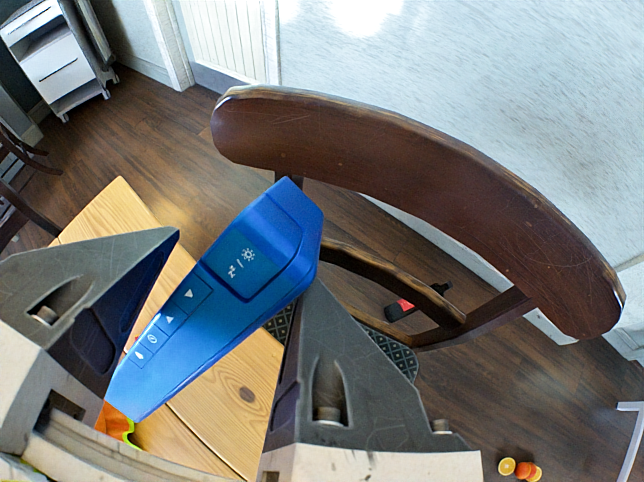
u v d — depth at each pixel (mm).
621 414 858
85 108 1481
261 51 1036
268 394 267
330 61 802
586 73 366
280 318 560
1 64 899
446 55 570
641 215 454
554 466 788
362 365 65
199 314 75
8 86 1043
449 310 421
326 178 319
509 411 912
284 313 565
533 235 235
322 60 816
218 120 270
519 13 376
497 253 281
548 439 848
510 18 398
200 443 239
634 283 557
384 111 241
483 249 291
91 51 1248
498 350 1020
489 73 535
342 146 274
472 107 639
